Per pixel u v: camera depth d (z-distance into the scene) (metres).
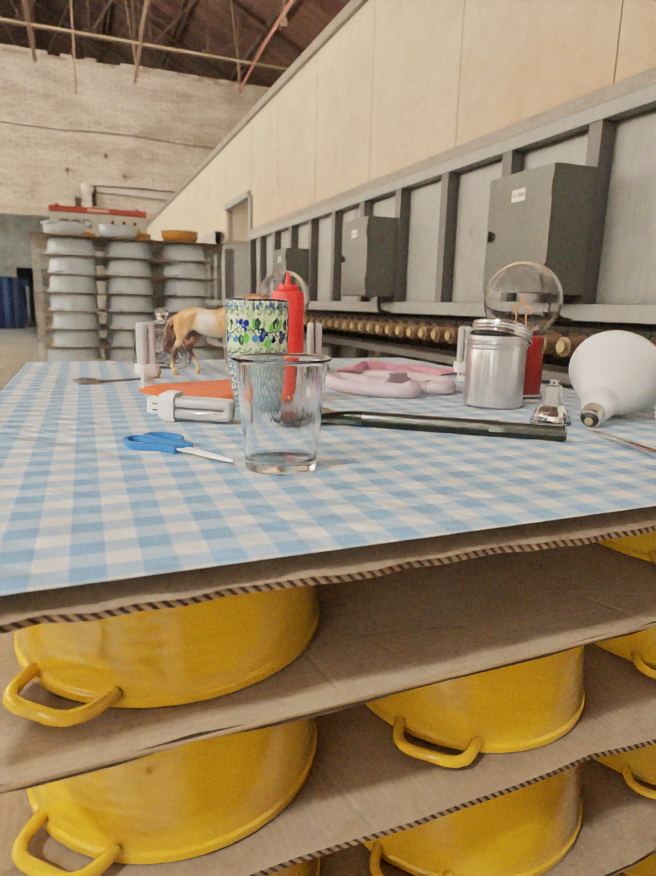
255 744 0.429
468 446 0.611
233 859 0.415
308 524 0.384
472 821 0.531
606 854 0.577
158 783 0.402
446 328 2.408
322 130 4.265
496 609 0.525
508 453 0.585
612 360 0.743
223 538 0.358
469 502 0.435
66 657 0.391
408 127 3.197
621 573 0.603
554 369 1.919
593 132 2.040
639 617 0.516
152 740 0.358
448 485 0.475
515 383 0.834
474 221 2.774
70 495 0.430
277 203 5.291
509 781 0.488
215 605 0.390
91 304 3.098
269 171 5.447
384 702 0.556
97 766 0.341
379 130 3.490
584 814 0.622
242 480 0.476
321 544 0.352
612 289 2.083
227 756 0.415
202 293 3.294
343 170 3.980
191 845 0.413
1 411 0.740
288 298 1.015
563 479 0.500
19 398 0.838
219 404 0.680
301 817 0.449
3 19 11.535
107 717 0.378
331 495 0.443
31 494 0.430
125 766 0.399
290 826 0.441
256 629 0.410
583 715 0.570
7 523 0.373
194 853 0.413
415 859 0.549
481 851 0.535
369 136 3.610
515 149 2.410
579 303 2.144
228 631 0.397
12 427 0.650
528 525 0.419
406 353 2.737
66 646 0.389
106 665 0.384
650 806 0.634
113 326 3.180
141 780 0.400
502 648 0.466
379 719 0.558
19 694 0.380
